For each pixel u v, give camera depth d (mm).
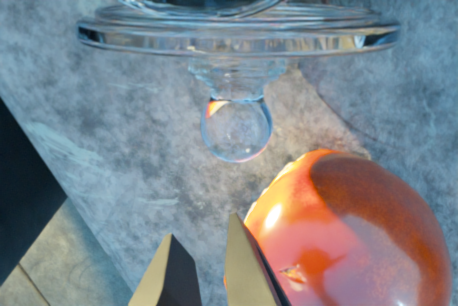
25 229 596
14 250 583
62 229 1639
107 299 1712
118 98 329
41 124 348
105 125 338
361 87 296
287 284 288
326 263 283
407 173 310
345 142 310
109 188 357
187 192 345
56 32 320
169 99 322
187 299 167
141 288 160
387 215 287
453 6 273
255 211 297
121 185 354
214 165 333
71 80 331
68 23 317
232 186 337
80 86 331
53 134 349
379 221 285
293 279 287
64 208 1606
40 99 341
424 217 298
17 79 339
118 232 370
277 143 319
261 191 334
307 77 300
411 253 288
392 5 278
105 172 352
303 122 311
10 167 591
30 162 611
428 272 293
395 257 286
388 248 285
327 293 287
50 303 1770
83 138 346
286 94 306
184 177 341
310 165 296
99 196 361
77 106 337
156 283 159
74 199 372
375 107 299
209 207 346
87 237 1631
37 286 1753
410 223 291
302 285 287
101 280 1687
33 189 607
